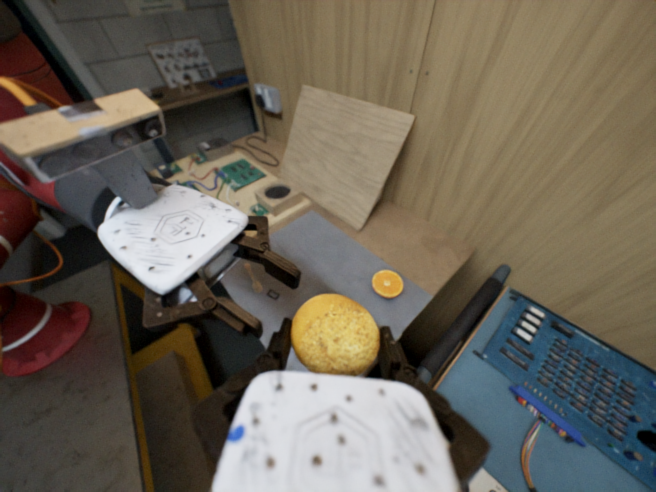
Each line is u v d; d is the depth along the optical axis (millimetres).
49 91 209
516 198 507
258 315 540
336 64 675
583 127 381
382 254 640
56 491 443
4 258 488
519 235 542
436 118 545
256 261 235
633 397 418
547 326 511
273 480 86
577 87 364
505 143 470
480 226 602
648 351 473
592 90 355
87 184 206
